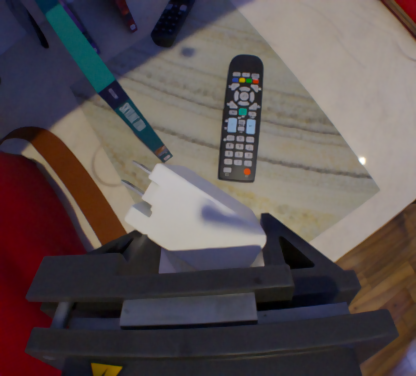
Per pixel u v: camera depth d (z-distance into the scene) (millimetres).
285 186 335
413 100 341
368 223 323
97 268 81
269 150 342
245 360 60
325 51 360
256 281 72
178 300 73
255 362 59
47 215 271
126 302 74
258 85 333
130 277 77
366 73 351
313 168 335
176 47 373
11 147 374
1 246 197
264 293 73
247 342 60
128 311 72
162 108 361
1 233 204
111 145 359
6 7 335
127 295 73
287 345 58
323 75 355
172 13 356
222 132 329
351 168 332
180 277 76
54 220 280
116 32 388
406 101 342
